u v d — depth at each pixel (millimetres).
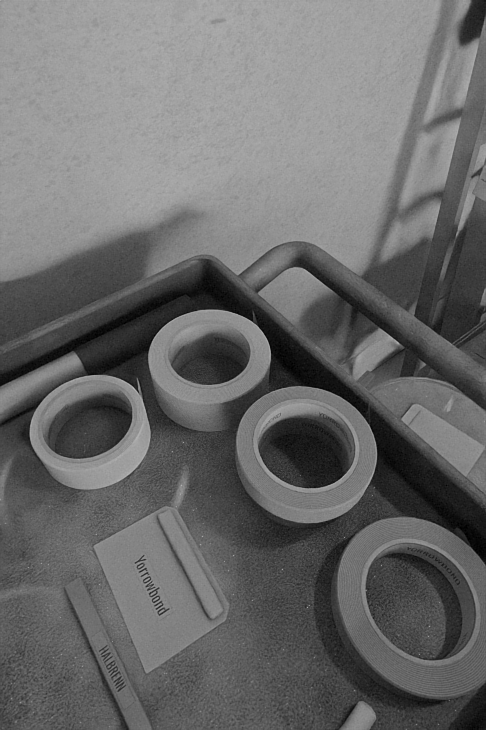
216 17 496
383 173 868
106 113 488
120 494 405
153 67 488
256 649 335
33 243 529
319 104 663
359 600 334
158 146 549
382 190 902
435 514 396
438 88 809
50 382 444
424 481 391
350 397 420
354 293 467
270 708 314
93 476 389
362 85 692
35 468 418
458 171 811
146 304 509
